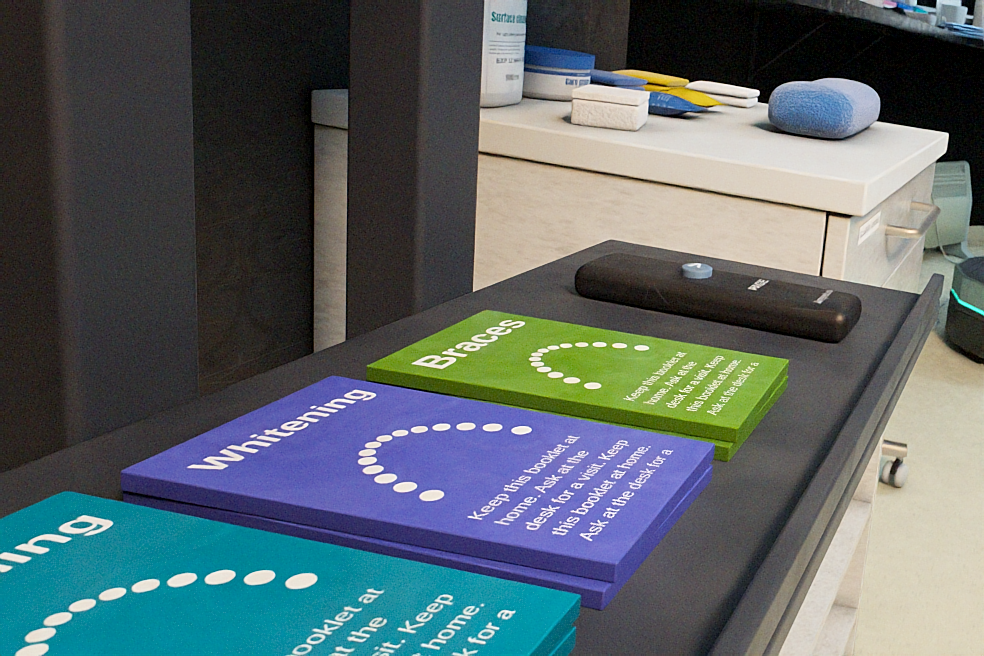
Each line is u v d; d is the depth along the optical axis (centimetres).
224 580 19.0
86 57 24.0
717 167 66.2
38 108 23.5
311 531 22.1
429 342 32.9
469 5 39.1
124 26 24.8
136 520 20.5
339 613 18.6
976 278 264.7
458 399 28.8
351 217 38.6
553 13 101.1
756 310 42.4
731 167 66.0
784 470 29.7
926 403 228.9
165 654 16.8
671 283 43.0
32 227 24.2
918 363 257.0
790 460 30.5
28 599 17.7
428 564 20.5
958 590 151.3
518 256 69.8
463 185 40.7
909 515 173.0
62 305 24.6
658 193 67.5
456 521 22.3
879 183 69.8
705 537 25.2
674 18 183.3
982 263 285.1
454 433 26.6
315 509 22.0
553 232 69.1
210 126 61.8
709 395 32.0
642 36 170.6
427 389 30.2
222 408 28.2
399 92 37.3
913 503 177.8
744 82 231.3
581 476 25.3
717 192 67.0
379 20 36.8
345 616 18.5
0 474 23.3
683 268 44.1
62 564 18.8
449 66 38.4
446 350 32.4
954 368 257.4
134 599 18.1
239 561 19.7
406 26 36.7
